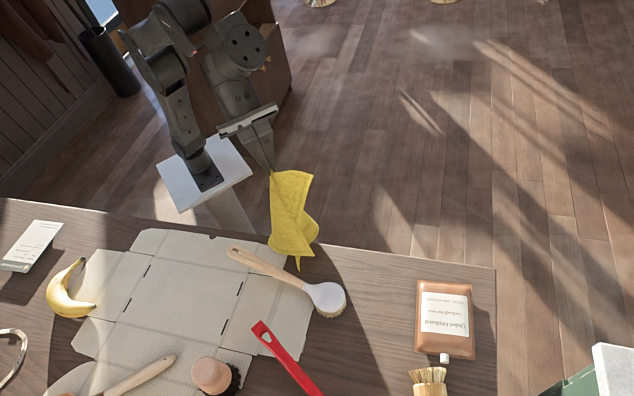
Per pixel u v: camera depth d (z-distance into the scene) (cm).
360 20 320.8
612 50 248.5
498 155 208.6
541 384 139.1
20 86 242.3
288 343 74.6
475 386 65.5
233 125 55.9
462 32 287.4
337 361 71.4
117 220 101.9
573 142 206.4
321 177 217.8
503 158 206.8
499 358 146.5
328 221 198.2
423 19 307.0
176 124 87.3
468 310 72.3
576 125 213.6
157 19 53.5
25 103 246.2
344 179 214.3
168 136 262.0
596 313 151.4
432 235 184.0
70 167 256.9
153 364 73.1
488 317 72.3
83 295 88.4
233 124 56.4
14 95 239.5
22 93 243.9
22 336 84.3
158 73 72.2
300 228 81.0
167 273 88.8
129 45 68.5
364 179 212.1
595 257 165.4
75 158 262.2
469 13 302.4
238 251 74.1
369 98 255.1
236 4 185.5
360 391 67.7
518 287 162.3
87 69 285.8
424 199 197.8
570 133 210.6
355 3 340.7
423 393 61.4
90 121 287.3
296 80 280.7
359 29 312.0
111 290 88.1
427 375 62.5
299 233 70.3
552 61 250.9
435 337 69.9
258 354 74.4
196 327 79.4
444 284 76.6
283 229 73.6
